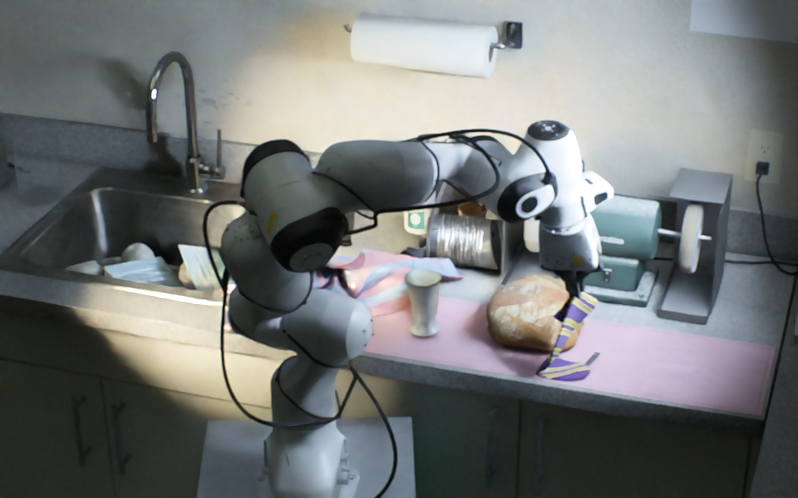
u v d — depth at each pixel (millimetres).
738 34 3117
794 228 3252
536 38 3259
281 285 2505
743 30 3110
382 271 3144
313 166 3543
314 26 3404
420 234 3282
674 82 3209
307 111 3505
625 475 2973
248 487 2843
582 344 3007
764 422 2825
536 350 2991
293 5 3396
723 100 3194
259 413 3177
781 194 3247
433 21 3233
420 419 3060
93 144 3701
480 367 2942
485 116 3377
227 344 3071
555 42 3250
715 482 2919
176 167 3658
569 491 3030
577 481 3013
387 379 3041
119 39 3569
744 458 2875
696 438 2888
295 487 2730
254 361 3121
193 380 3191
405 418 3032
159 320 3100
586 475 3001
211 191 3592
